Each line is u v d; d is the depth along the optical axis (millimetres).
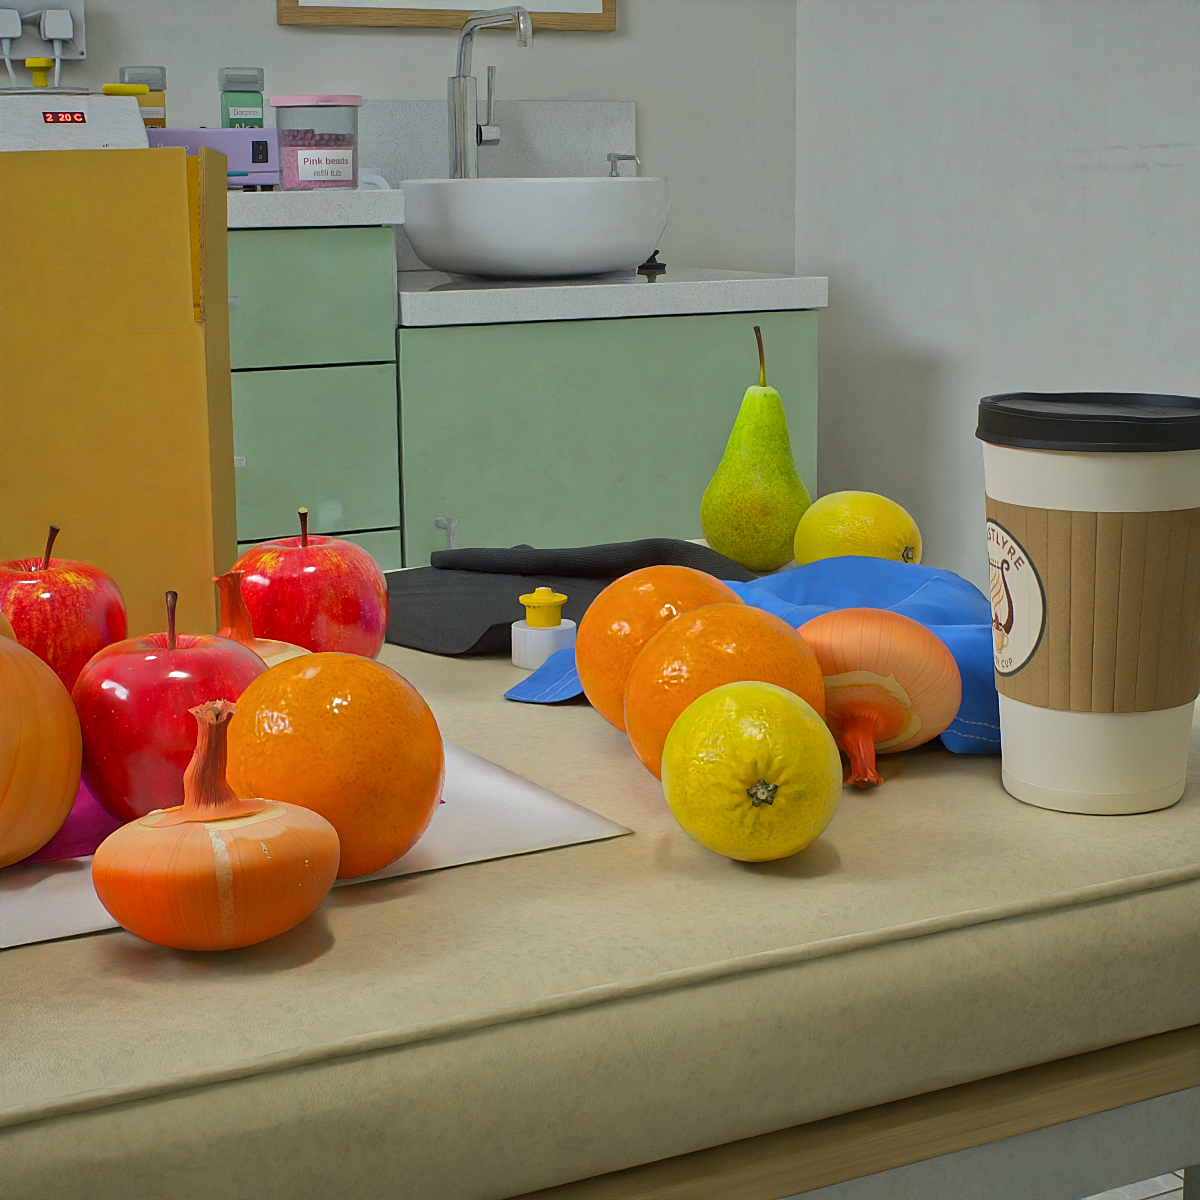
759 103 3380
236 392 2519
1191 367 2704
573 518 2753
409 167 3110
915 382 3210
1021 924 720
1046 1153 763
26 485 993
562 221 2748
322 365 2805
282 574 950
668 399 2789
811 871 734
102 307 982
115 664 750
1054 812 799
